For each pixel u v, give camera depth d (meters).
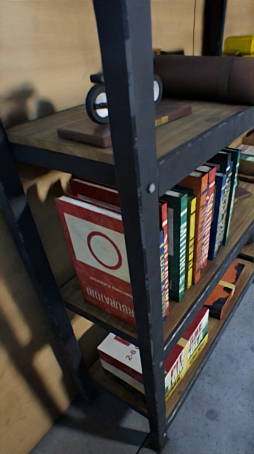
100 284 0.610
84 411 0.989
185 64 0.566
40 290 0.660
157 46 0.775
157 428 0.769
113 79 0.267
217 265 0.786
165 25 0.776
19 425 0.808
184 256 0.618
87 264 0.592
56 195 0.662
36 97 0.540
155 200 0.364
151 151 0.323
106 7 0.235
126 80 0.260
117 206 0.527
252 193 1.095
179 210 0.528
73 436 0.926
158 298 0.475
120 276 0.552
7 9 0.472
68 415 0.979
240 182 1.169
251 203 1.038
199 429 0.937
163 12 0.755
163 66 0.585
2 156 0.474
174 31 0.815
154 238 0.395
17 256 0.627
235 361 1.121
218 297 1.138
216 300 1.126
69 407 1.000
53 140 0.426
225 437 0.915
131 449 0.895
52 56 0.540
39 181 0.611
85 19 0.576
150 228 0.377
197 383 1.058
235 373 1.083
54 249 0.711
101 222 0.489
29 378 0.783
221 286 1.184
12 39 0.481
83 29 0.577
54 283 0.677
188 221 0.595
